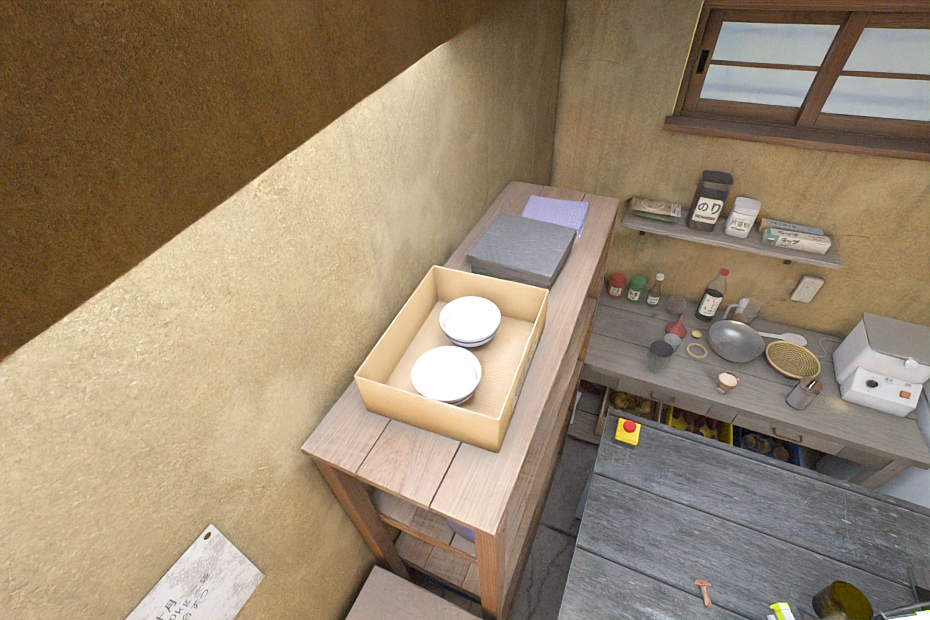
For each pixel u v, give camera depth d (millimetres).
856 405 1566
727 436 2034
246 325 533
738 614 1024
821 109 1368
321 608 919
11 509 357
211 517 560
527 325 866
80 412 384
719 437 2134
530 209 1194
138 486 454
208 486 542
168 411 463
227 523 589
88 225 353
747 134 1398
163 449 469
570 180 1852
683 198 1704
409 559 1181
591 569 1104
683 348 1794
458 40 833
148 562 490
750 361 1732
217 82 420
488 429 624
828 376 1666
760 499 1221
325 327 682
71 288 353
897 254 1526
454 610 975
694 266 1879
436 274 875
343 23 550
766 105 1447
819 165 1444
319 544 840
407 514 946
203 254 454
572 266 1008
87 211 350
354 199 666
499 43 1015
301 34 495
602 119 1633
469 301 849
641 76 1485
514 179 1401
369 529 929
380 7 606
